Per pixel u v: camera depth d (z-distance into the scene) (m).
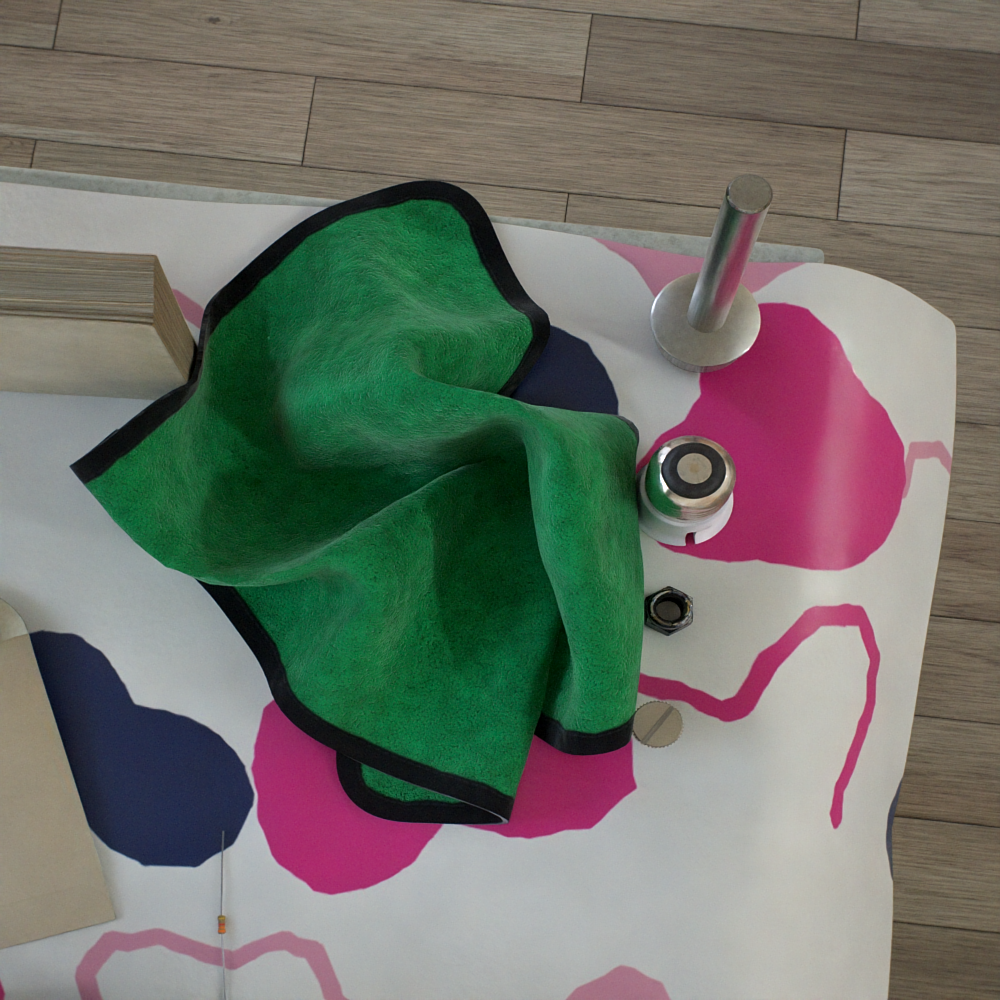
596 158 1.463
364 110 1.470
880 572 0.714
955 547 1.407
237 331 0.705
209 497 0.683
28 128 1.467
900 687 0.731
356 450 0.683
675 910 0.665
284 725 0.679
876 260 1.448
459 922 0.668
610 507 0.659
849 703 0.700
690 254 0.715
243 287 0.709
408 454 0.679
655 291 0.711
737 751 0.678
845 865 0.698
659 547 0.693
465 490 0.681
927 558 0.742
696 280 0.690
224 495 0.688
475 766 0.667
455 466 0.689
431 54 1.478
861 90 1.473
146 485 0.657
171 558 0.658
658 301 0.689
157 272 0.606
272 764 0.678
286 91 1.473
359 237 0.705
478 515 0.685
